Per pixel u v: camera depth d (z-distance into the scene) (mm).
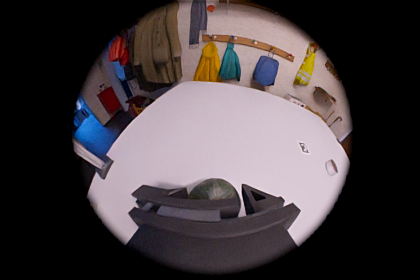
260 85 832
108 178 93
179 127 213
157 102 315
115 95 1134
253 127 229
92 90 567
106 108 1047
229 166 151
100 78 654
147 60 436
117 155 136
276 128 236
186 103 302
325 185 89
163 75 575
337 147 187
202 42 566
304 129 256
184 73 877
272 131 224
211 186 87
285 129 238
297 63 455
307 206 75
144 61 431
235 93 405
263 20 249
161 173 132
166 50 392
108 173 100
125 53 447
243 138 199
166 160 150
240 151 174
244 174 141
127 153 146
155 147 168
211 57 630
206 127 218
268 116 281
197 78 856
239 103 325
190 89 417
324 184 92
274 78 646
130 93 1731
